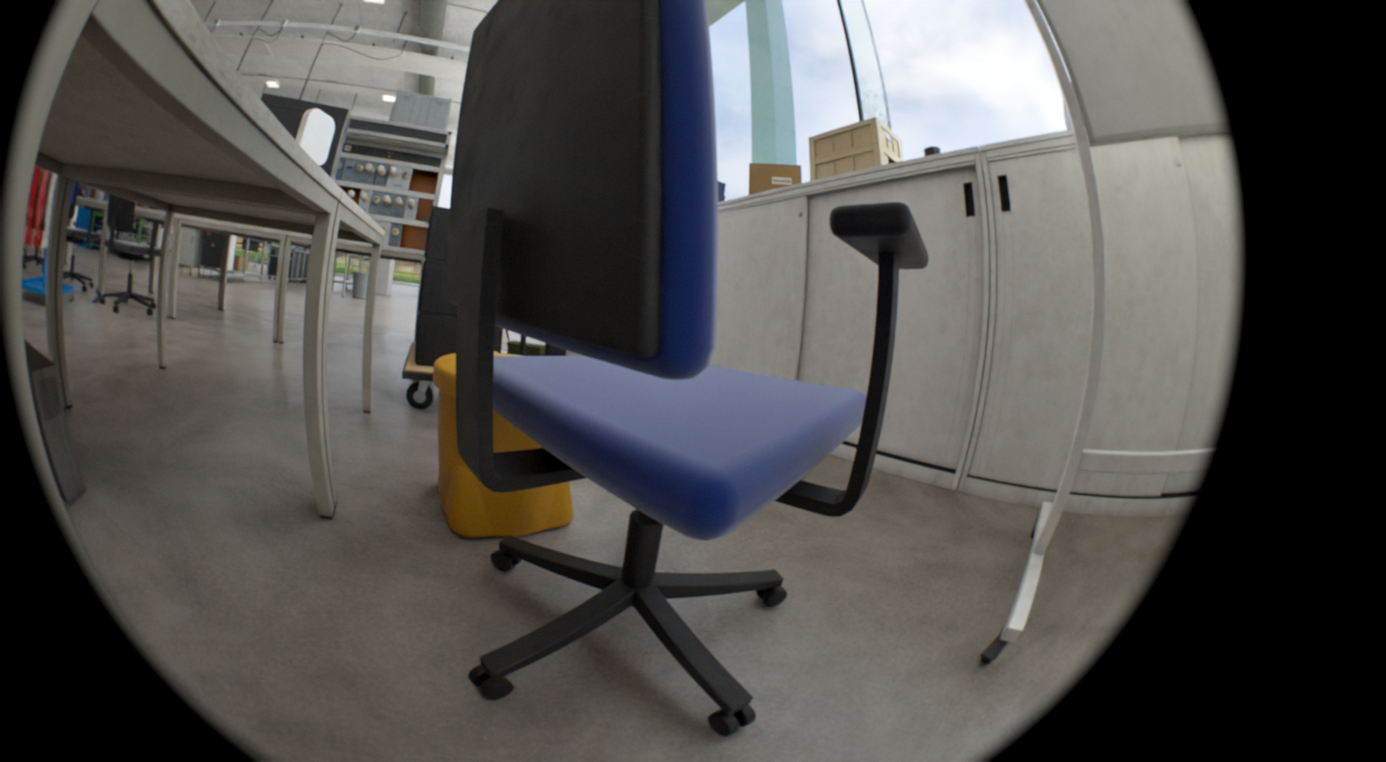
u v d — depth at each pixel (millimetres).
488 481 312
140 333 884
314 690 132
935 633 277
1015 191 788
